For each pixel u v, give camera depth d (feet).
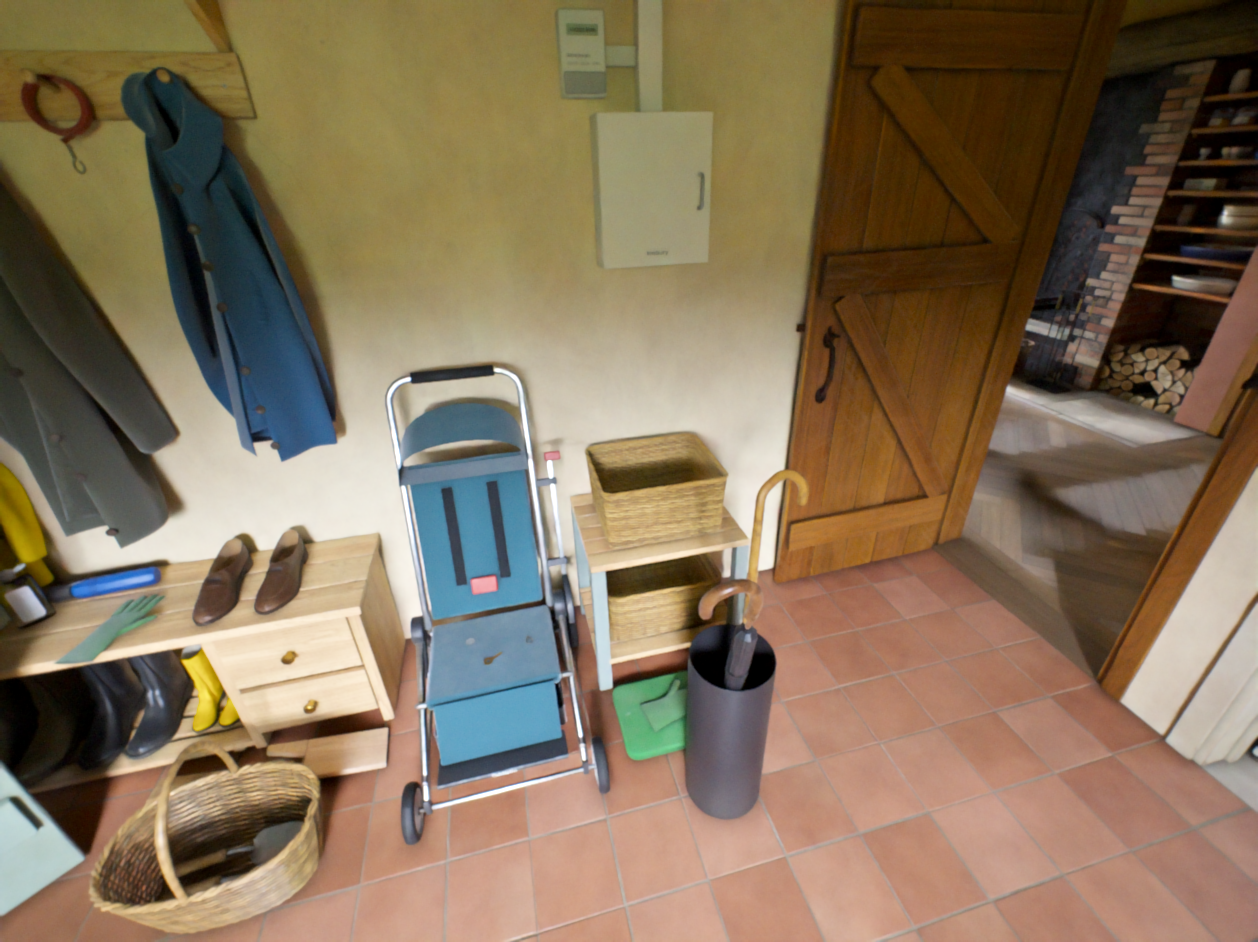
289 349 4.457
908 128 4.878
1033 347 13.959
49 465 4.369
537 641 5.017
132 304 4.400
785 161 5.130
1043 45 4.879
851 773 4.938
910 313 5.847
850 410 6.208
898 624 6.512
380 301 4.829
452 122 4.373
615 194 4.605
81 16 3.624
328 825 4.668
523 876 4.289
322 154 4.263
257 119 4.075
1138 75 13.147
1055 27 4.836
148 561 5.366
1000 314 6.324
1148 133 10.959
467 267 4.876
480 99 4.350
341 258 4.609
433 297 4.919
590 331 5.406
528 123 4.500
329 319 4.795
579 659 6.181
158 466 4.996
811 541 6.876
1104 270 12.088
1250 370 9.909
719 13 4.479
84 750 5.076
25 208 3.984
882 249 5.417
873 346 5.821
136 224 4.179
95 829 4.693
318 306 4.728
